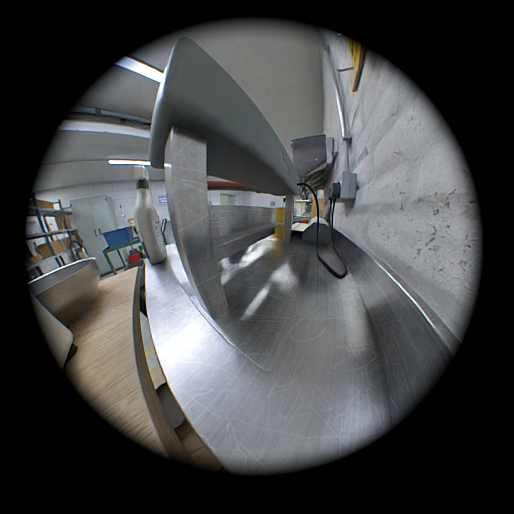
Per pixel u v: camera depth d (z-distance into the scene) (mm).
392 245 68
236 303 108
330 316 81
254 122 53
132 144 407
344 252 208
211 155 66
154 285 122
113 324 55
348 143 174
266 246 308
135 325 78
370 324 55
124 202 1276
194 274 62
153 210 171
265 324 82
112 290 109
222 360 51
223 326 79
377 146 67
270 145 83
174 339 58
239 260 222
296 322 84
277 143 96
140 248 1724
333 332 64
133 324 75
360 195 164
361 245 143
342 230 311
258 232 175
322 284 134
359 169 148
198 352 53
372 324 53
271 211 276
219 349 59
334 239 333
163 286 124
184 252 54
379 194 93
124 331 57
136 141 405
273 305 105
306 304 104
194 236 58
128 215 1438
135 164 873
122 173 878
